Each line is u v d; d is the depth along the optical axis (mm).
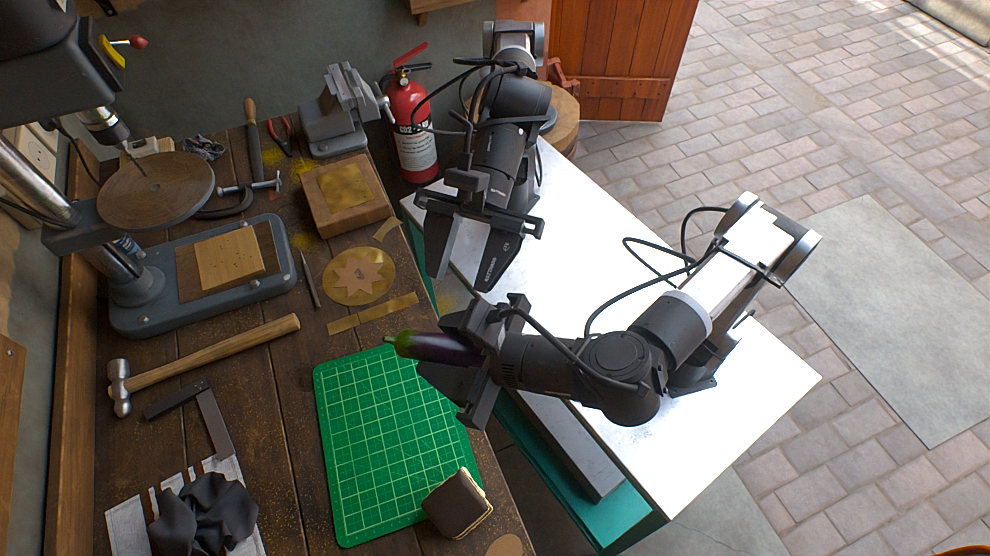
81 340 869
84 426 800
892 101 2659
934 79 2767
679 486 806
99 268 850
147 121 1468
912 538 1508
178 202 784
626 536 1020
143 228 755
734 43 2957
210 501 737
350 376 872
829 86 2729
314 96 1616
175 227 1061
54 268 909
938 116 2596
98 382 869
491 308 478
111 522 746
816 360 1830
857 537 1511
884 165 2391
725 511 1548
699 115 2593
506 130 556
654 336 459
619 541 1083
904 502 1564
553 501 1564
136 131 1477
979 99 2669
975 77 2781
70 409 782
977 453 1646
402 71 1531
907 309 1949
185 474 784
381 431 819
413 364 885
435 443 809
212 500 737
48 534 675
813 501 1565
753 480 1601
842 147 2466
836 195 2284
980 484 1594
